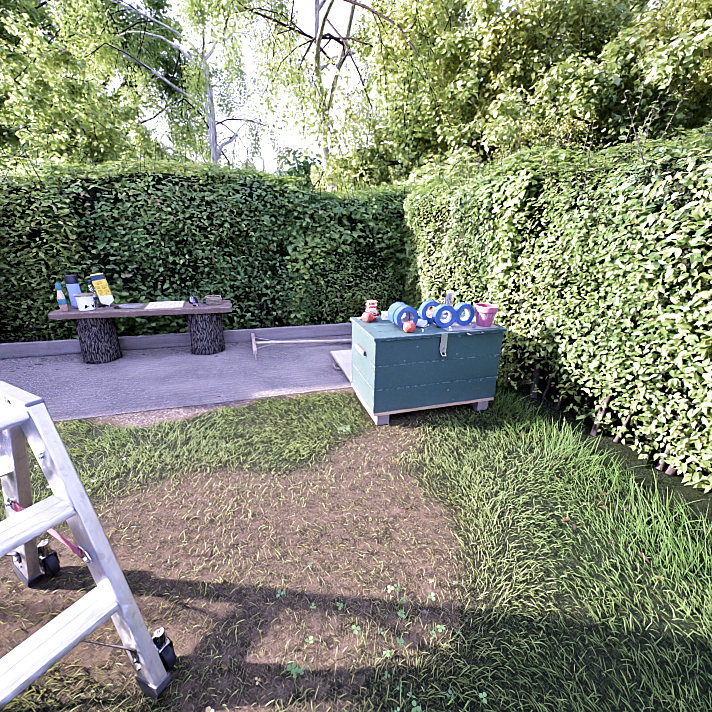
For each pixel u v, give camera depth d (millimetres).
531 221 2582
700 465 1686
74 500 870
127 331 3756
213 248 3726
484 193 2757
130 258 3502
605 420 2126
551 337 2394
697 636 1165
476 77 5181
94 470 1827
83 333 3018
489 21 4847
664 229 1585
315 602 1220
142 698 984
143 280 3670
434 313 2245
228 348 3531
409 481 1785
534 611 1212
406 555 1394
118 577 916
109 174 3525
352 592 1254
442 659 1075
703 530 1502
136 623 932
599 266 2004
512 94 4599
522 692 1010
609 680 1045
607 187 2150
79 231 3319
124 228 3522
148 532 1477
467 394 2386
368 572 1325
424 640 1120
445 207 3635
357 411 2385
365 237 4254
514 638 1134
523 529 1527
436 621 1172
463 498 1685
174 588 1261
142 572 1315
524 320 2672
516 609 1216
